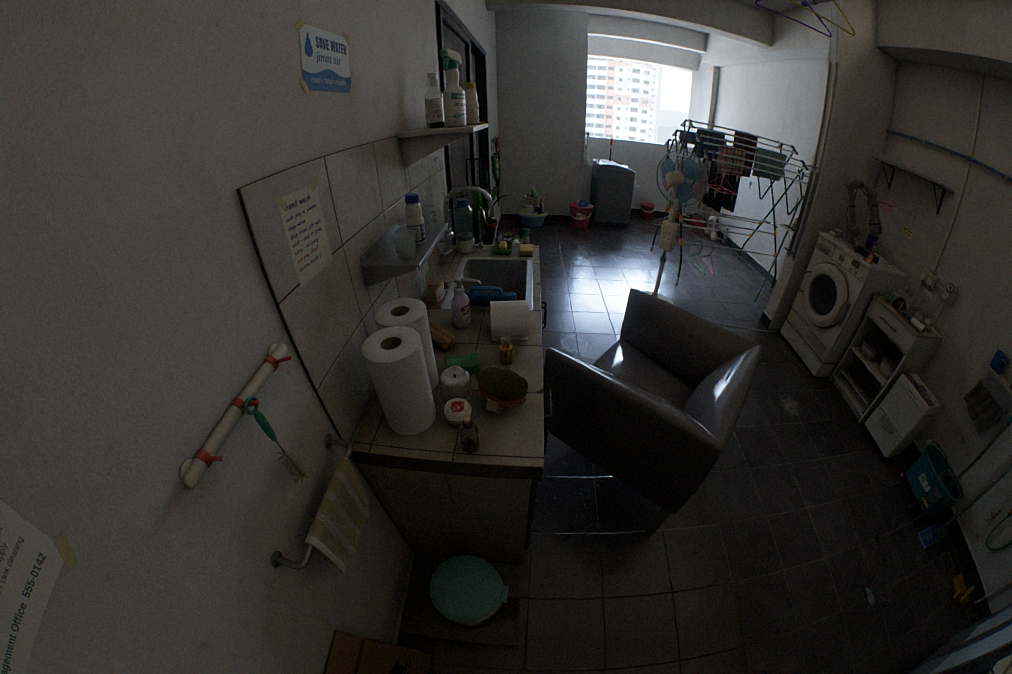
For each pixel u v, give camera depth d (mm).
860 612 720
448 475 764
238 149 361
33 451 112
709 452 870
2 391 87
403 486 827
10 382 96
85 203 160
